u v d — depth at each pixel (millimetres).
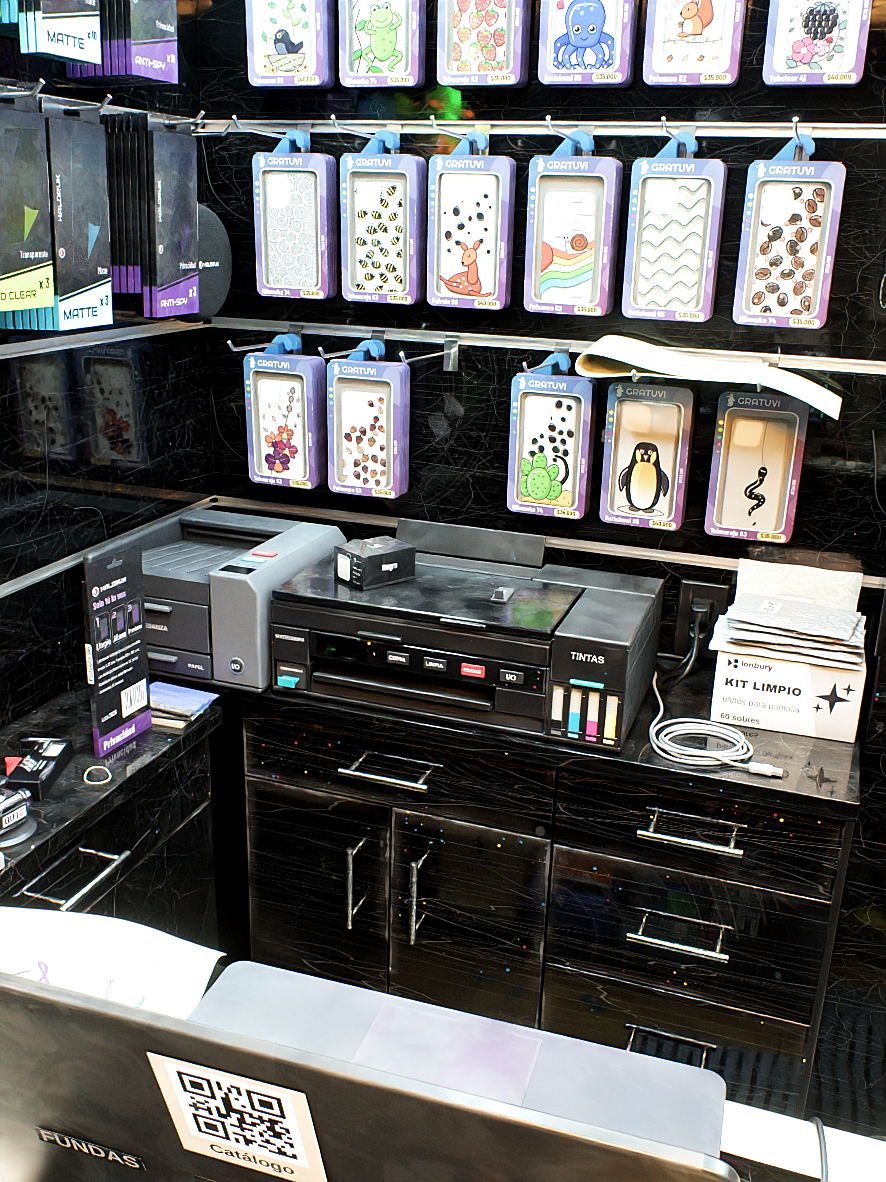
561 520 1646
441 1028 684
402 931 1536
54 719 1434
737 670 1411
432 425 1669
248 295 1707
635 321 1525
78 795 1252
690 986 1409
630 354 1426
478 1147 365
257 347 1592
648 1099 633
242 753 1955
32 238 1147
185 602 1467
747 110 1401
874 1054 1500
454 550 1610
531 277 1503
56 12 1170
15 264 1130
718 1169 334
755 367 1429
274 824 1556
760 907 1343
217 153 1655
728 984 1389
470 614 1370
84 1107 441
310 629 1440
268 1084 382
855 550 1517
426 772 1446
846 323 1436
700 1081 648
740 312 1438
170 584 1464
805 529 1531
